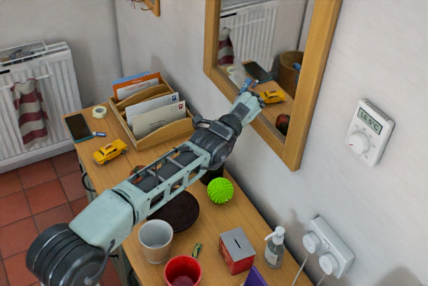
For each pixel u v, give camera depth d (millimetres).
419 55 792
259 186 1525
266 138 1325
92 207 863
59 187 2598
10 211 2465
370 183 1019
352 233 1141
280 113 1239
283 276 1377
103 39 2446
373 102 930
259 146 1434
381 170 974
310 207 1280
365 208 1063
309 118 1126
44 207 2495
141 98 1876
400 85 853
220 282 1354
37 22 2202
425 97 810
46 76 2167
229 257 1341
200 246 1432
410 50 806
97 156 1648
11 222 2415
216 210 1542
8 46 2205
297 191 1316
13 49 2228
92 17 2331
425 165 860
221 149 1059
